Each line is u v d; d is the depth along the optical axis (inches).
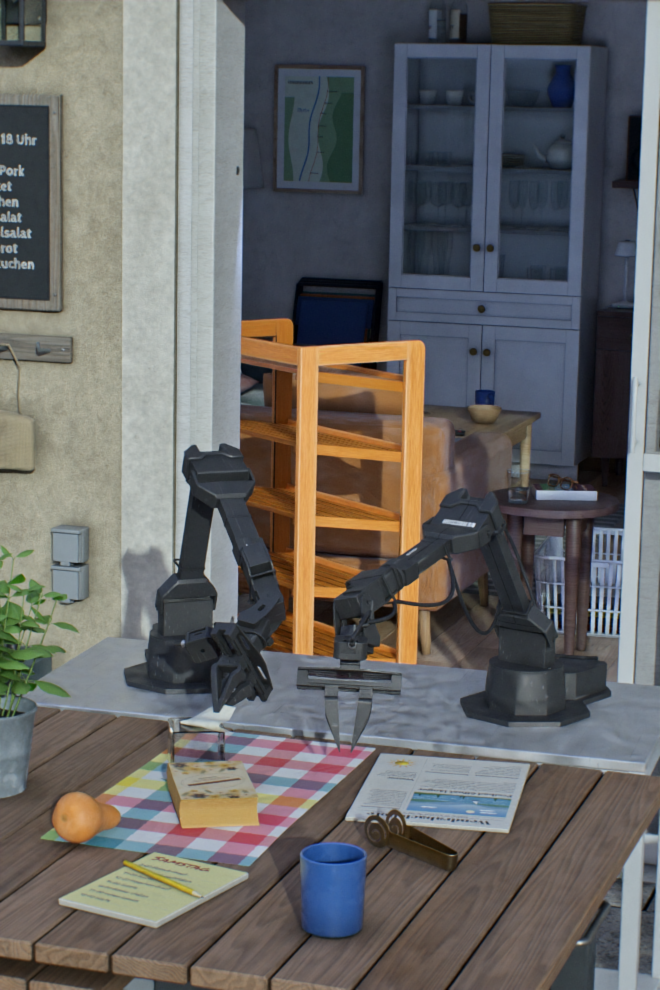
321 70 421.79
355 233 425.35
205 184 207.21
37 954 106.30
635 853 137.69
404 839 118.89
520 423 357.93
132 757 135.81
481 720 145.03
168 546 209.98
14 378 212.20
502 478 300.11
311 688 128.56
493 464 294.78
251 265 432.94
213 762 129.56
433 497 274.10
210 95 205.65
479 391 367.79
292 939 107.38
